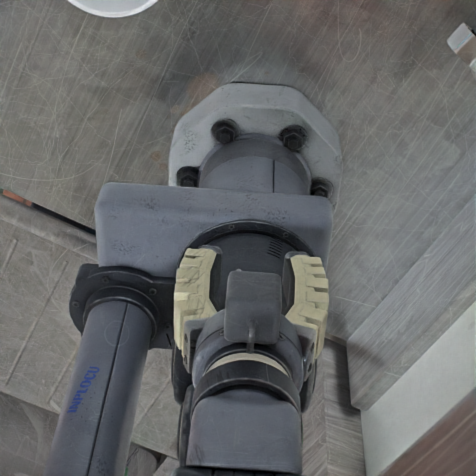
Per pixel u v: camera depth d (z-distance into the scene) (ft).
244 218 1.849
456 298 2.327
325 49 2.208
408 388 2.480
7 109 2.378
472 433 0.327
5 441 4.197
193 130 2.221
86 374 1.736
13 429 4.281
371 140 2.381
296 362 1.095
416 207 2.523
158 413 3.253
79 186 2.542
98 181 2.527
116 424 1.648
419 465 0.353
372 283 2.729
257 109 2.169
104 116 2.379
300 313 1.204
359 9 2.128
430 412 2.304
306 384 1.617
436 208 2.521
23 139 2.442
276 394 1.019
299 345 1.133
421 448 0.358
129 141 2.429
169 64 2.262
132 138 2.422
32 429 4.346
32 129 2.418
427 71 2.229
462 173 2.434
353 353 2.796
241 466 0.863
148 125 2.391
